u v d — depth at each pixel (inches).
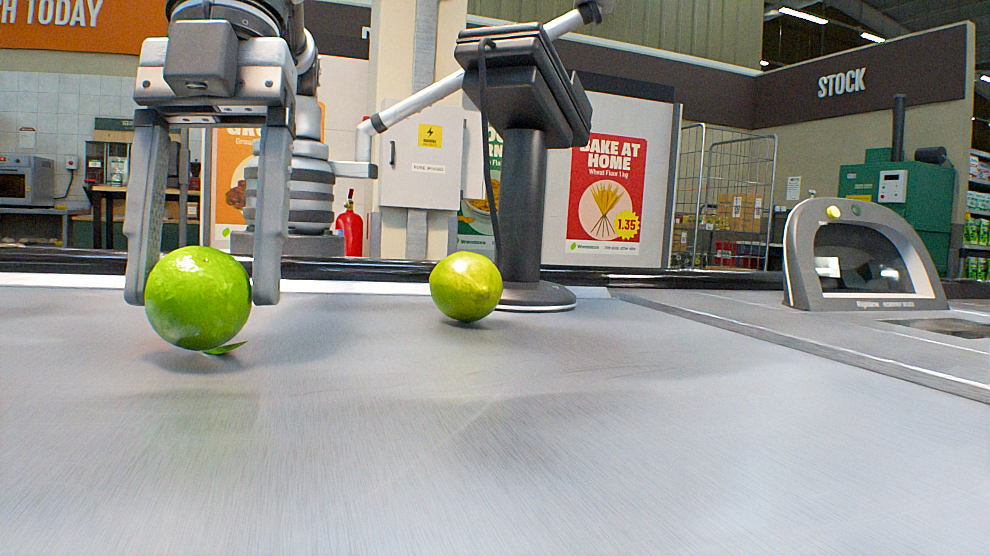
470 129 118.67
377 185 113.56
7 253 20.23
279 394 9.88
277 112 12.17
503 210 21.86
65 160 205.38
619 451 8.20
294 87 13.21
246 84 11.89
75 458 6.66
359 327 16.19
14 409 7.98
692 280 28.38
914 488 7.11
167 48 10.93
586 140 24.05
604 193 154.10
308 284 23.14
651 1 282.30
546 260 150.77
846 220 25.11
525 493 6.76
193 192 150.70
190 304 10.60
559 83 20.59
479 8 253.35
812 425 9.65
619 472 7.49
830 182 259.88
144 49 11.69
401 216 115.84
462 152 118.68
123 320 15.08
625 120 153.71
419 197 111.45
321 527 5.73
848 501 6.77
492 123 22.14
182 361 11.51
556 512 6.35
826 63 259.13
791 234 23.55
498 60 19.39
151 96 11.55
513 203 21.60
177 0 11.82
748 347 16.33
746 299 25.33
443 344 14.58
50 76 199.80
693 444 8.60
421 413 9.35
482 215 143.47
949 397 11.62
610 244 156.52
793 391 11.81
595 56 271.82
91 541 4.99
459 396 10.36
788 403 10.93
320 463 7.24
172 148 122.42
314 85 32.76
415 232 115.18
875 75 234.32
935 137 210.40
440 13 113.66
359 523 5.86
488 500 6.54
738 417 9.97
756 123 303.81
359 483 6.77
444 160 112.24
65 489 5.88
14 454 6.52
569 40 266.53
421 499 6.47
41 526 5.09
